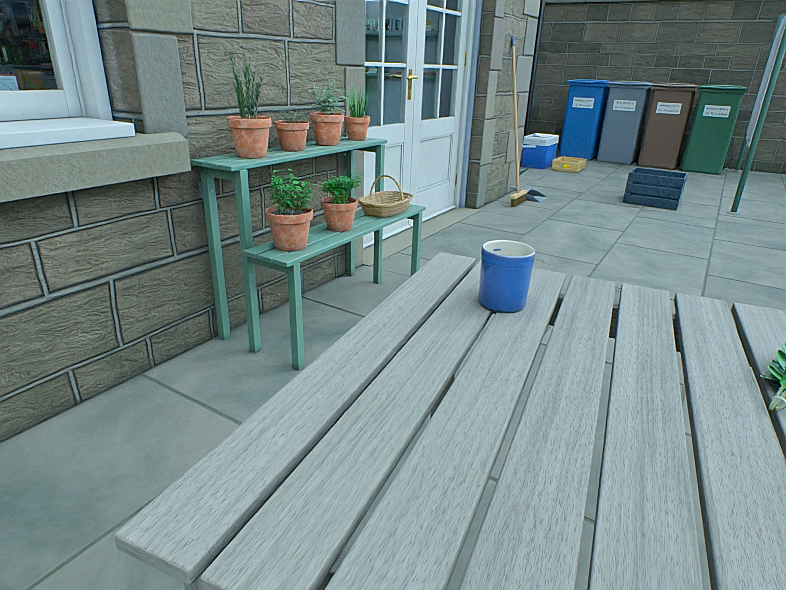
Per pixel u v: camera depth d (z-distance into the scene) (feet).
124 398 5.922
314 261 8.814
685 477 1.655
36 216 4.991
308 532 1.414
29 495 4.579
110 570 3.938
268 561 1.328
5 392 5.128
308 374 2.131
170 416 5.651
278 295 8.237
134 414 5.663
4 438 5.223
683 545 1.415
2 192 4.464
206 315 7.078
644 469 1.683
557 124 25.356
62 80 5.580
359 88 8.695
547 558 1.364
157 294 6.342
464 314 2.698
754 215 14.786
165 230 6.226
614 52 23.114
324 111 7.469
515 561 1.352
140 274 6.082
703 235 12.759
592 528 4.448
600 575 1.322
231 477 1.591
